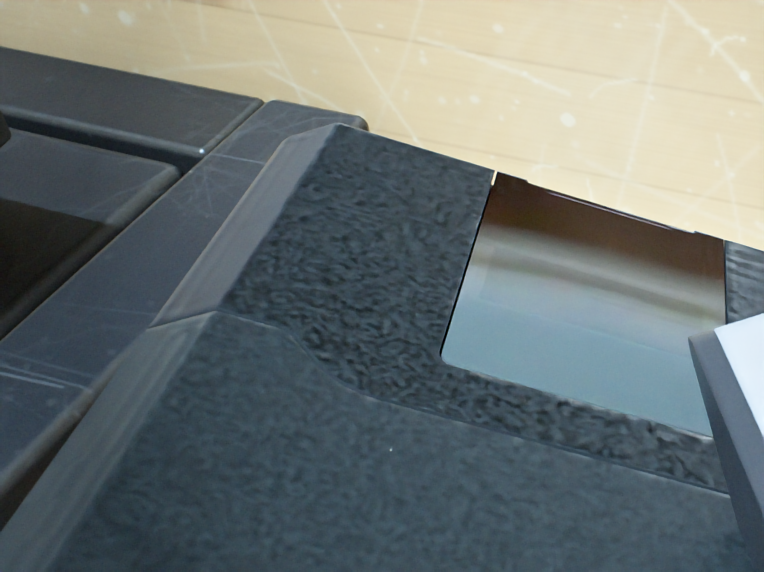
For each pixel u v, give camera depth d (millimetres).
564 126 217
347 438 83
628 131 212
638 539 83
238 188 211
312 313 93
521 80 214
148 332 90
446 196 115
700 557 84
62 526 70
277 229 101
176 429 78
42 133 233
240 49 234
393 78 224
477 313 100
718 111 202
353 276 99
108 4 240
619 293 110
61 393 175
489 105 220
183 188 211
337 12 219
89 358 181
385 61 222
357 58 225
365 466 81
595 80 208
